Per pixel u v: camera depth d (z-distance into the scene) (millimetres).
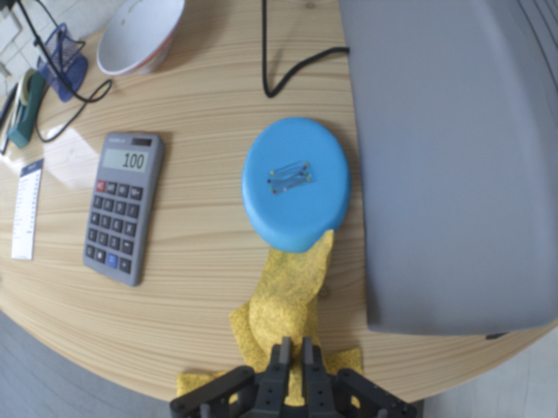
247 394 148
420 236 145
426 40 121
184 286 289
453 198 107
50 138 354
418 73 137
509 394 432
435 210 126
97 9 380
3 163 368
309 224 266
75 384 1043
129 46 360
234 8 390
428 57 122
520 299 56
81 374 1062
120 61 344
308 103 337
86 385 1047
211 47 370
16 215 324
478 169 86
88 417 993
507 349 240
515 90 59
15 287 291
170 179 321
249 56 361
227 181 317
